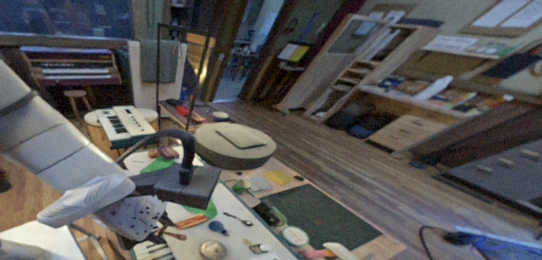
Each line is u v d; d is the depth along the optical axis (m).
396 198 2.004
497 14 1.926
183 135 0.077
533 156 1.810
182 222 0.612
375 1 2.599
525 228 1.821
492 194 2.120
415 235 1.648
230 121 1.449
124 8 4.509
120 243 0.219
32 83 2.235
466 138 2.372
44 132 0.118
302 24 2.945
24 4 3.921
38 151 0.121
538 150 1.778
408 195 2.059
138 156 0.911
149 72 2.072
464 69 2.208
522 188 1.924
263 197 0.869
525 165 1.861
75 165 0.137
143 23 2.244
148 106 2.541
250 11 5.304
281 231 0.687
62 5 4.118
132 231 0.200
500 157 1.963
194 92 1.039
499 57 1.943
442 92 2.399
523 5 1.807
